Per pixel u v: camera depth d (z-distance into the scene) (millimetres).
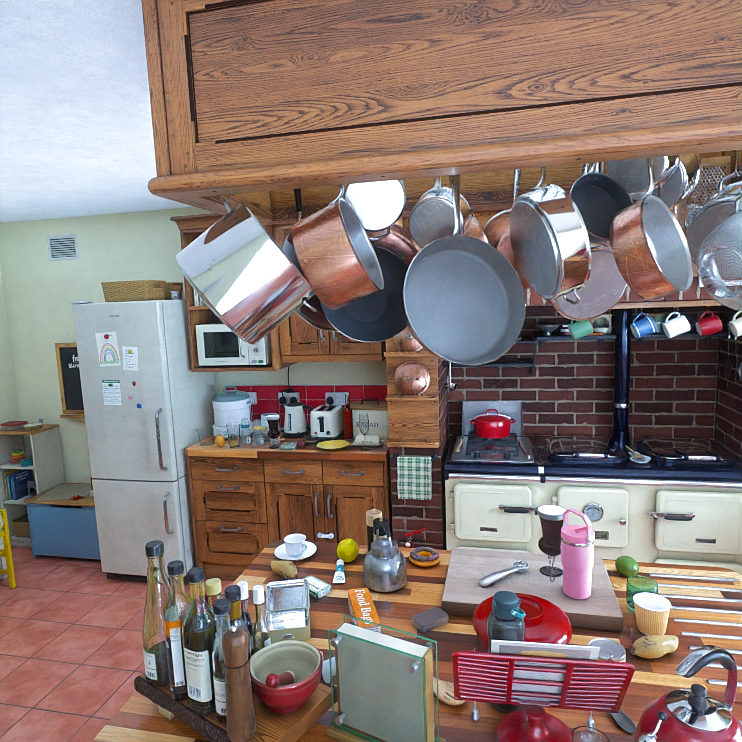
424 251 1255
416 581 1789
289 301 1269
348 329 1468
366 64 1116
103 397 3510
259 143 1178
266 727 1103
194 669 1128
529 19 1040
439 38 1079
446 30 1074
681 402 3327
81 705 2588
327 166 1124
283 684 1133
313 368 3900
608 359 3379
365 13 1103
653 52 1004
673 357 3298
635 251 1042
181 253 1249
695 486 2650
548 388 3481
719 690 1258
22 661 2930
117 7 1270
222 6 1160
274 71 1158
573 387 3450
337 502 3390
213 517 3587
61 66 1567
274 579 1839
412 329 1214
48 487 4312
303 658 1229
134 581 3733
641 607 1455
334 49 1125
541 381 3485
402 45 1096
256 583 1818
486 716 1209
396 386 3122
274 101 1167
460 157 1066
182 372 3602
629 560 1753
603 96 1031
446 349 1274
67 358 4320
